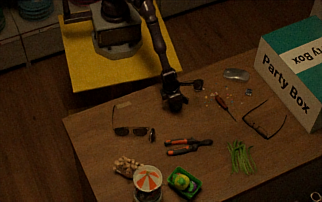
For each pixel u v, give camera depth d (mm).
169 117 1974
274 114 1993
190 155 1867
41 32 3095
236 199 1815
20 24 3082
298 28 2028
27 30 3050
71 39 2290
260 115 1988
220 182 1799
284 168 1840
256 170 1826
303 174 1960
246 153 1861
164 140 1906
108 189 1774
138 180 1635
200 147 1890
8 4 3194
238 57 2181
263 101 2033
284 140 1917
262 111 2001
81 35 2307
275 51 1945
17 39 3047
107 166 1832
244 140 1913
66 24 2350
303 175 1969
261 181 1805
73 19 2123
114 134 1919
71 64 2195
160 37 1767
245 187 1789
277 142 1910
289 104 1992
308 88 1832
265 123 1965
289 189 2024
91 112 1982
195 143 1901
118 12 2081
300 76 1867
